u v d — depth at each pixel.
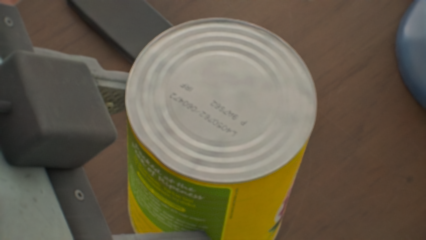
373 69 0.816
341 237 0.760
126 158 0.770
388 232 0.764
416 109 0.805
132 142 0.380
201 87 0.378
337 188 0.775
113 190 0.760
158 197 0.390
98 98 0.314
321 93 0.804
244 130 0.370
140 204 0.415
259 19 0.825
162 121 0.370
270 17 0.826
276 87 0.382
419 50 0.796
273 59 0.388
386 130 0.796
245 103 0.376
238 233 0.406
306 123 0.374
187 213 0.388
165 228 0.411
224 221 0.391
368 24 0.831
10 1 1.411
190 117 0.371
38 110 0.286
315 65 0.813
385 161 0.786
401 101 0.807
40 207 0.294
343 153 0.786
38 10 0.812
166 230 0.412
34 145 0.287
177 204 0.384
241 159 0.364
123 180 0.763
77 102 0.303
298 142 0.370
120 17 0.794
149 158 0.368
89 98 0.310
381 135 0.794
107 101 0.408
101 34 0.799
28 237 0.281
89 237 0.306
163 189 0.380
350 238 0.760
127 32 0.790
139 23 0.793
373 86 0.810
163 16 0.818
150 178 0.381
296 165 0.385
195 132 0.368
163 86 0.378
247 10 0.827
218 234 0.403
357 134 0.793
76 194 0.313
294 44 0.818
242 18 0.824
